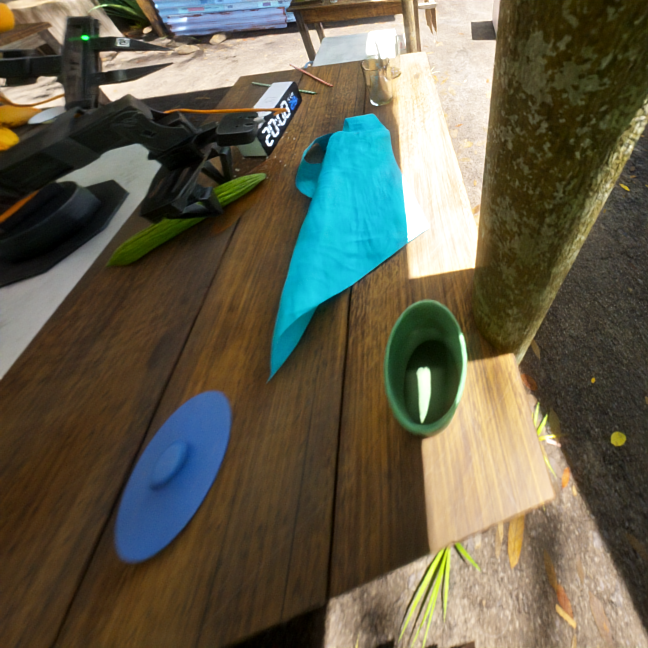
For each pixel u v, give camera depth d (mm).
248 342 299
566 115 108
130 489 221
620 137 110
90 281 353
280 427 250
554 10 91
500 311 235
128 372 283
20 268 512
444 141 536
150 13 2830
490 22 3050
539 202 141
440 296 329
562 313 926
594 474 669
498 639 524
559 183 127
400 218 402
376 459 234
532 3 97
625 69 92
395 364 239
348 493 221
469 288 334
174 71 2365
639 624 531
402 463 232
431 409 254
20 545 208
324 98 665
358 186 436
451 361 280
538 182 134
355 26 3076
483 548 597
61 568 200
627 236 1125
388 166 482
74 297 339
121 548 201
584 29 88
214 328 310
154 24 2887
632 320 905
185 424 248
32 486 229
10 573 199
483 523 209
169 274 357
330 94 678
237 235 397
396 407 196
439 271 350
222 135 363
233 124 381
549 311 931
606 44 87
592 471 672
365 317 314
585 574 571
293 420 253
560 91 104
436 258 363
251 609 186
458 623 537
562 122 110
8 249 504
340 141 485
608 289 978
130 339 305
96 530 212
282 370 281
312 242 341
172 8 2837
